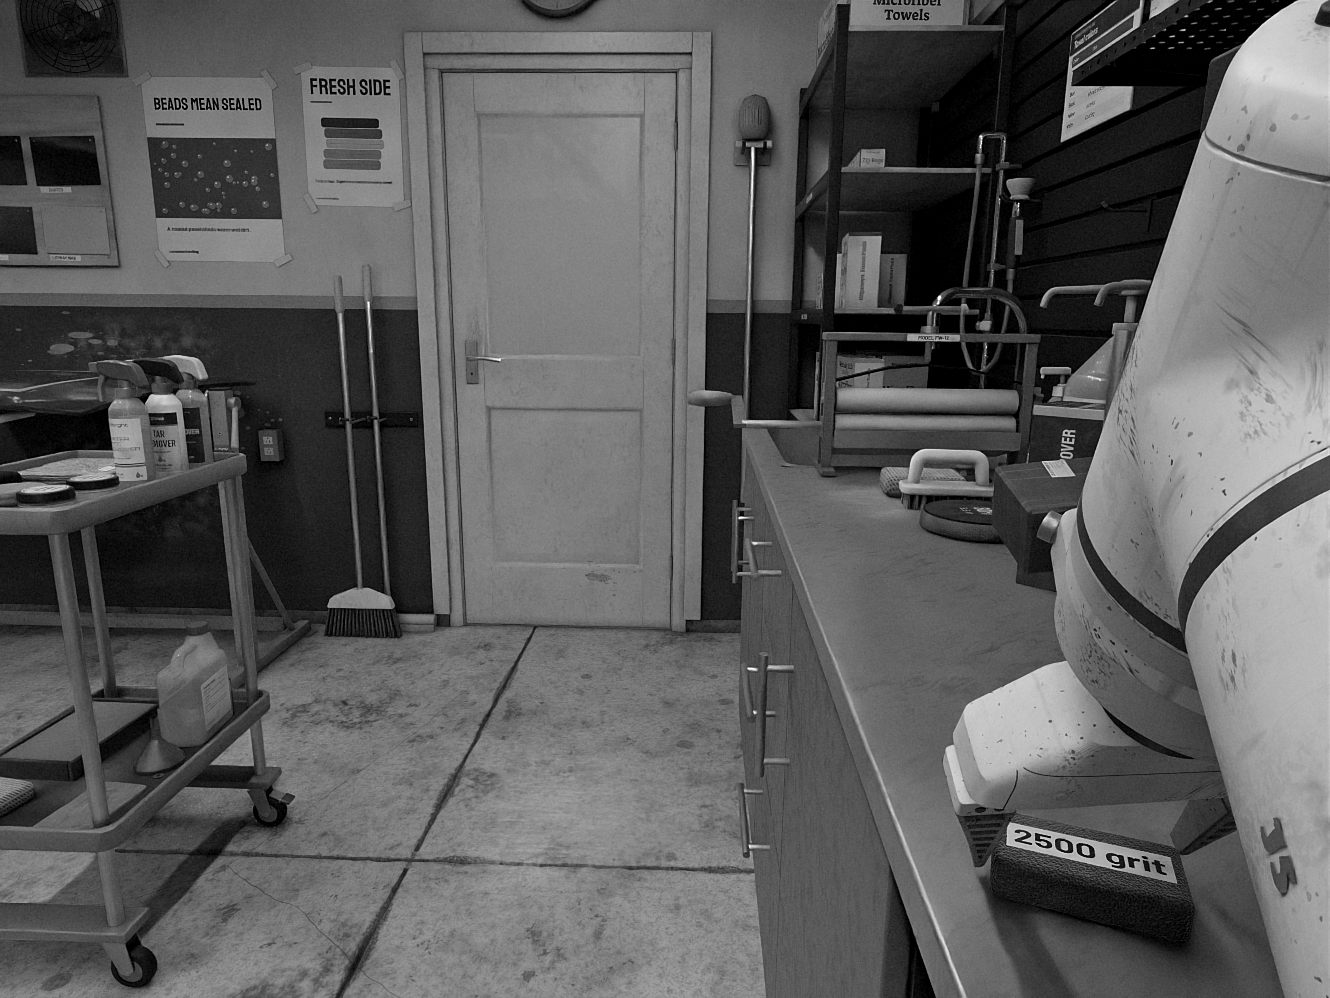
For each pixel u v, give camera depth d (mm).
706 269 2886
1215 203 171
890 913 527
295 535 3163
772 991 1240
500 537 3160
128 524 3177
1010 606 819
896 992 539
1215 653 160
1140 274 1435
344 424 3052
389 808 2031
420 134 2826
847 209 2773
